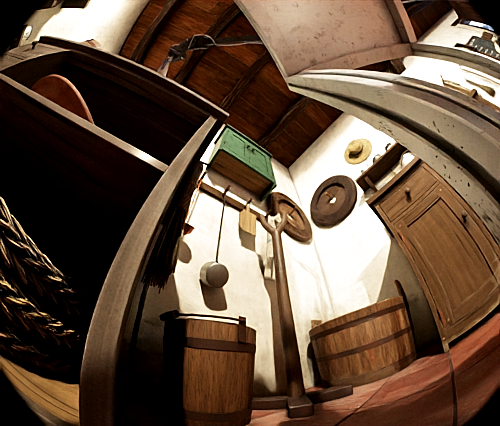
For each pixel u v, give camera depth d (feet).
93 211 0.858
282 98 7.202
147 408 0.733
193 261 2.660
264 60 5.561
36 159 0.520
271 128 7.988
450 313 1.040
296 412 0.874
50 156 0.547
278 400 1.241
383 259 3.639
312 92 0.757
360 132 6.048
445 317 1.076
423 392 0.398
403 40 0.710
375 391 0.937
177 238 0.876
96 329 0.241
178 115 1.518
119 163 0.675
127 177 0.731
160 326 1.712
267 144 8.178
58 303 0.344
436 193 1.807
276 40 0.861
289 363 1.590
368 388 1.128
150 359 1.352
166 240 0.980
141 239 0.475
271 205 5.263
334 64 0.960
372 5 0.563
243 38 2.054
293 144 8.820
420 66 3.741
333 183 6.258
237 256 3.343
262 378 1.948
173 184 0.711
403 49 0.732
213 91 6.836
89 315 0.544
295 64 0.985
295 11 0.748
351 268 4.311
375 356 1.506
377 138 5.191
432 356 0.996
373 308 1.930
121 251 0.407
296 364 1.566
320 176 7.147
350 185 5.398
